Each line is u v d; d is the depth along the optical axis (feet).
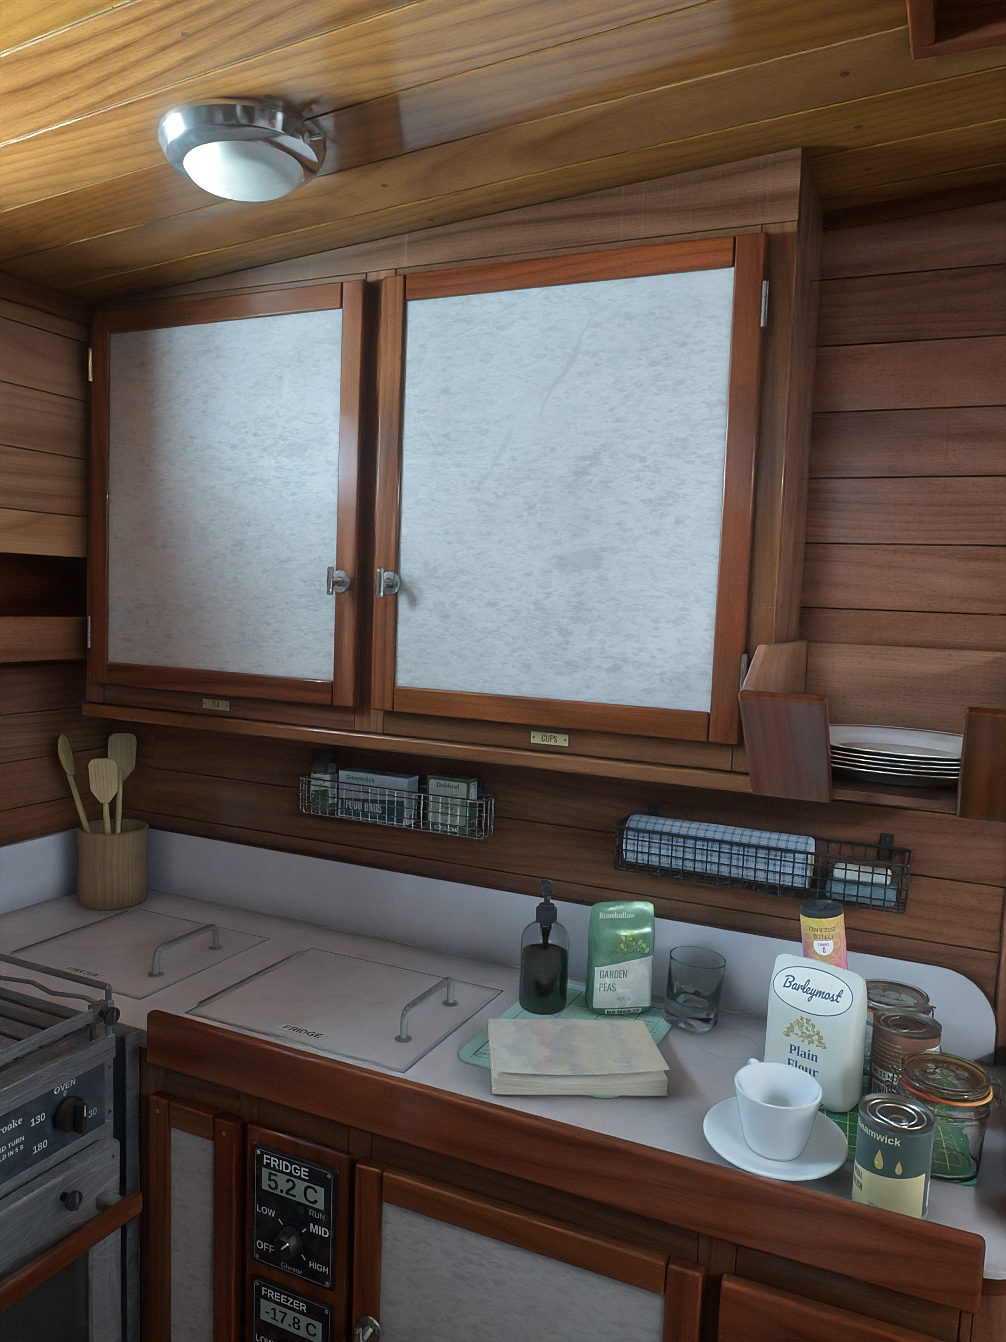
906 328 4.159
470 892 5.168
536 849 5.044
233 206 4.043
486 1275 3.508
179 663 5.009
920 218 4.109
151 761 6.123
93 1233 3.753
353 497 4.487
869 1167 3.076
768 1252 3.045
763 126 3.491
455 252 4.268
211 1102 4.078
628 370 3.925
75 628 5.279
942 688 4.161
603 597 4.029
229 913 5.750
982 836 4.159
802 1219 2.992
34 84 3.094
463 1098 3.499
